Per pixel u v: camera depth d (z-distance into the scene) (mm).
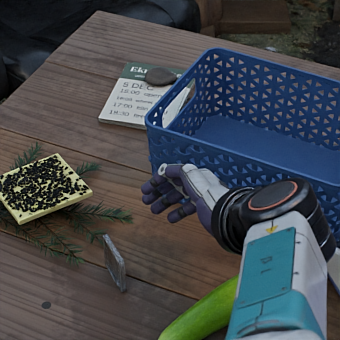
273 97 1197
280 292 622
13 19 1971
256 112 1225
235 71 1204
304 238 697
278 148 1200
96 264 1045
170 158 1080
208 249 1062
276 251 685
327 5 3036
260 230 735
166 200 992
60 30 1872
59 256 1053
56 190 1089
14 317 979
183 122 1180
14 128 1246
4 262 1044
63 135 1233
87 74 1349
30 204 1067
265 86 1194
